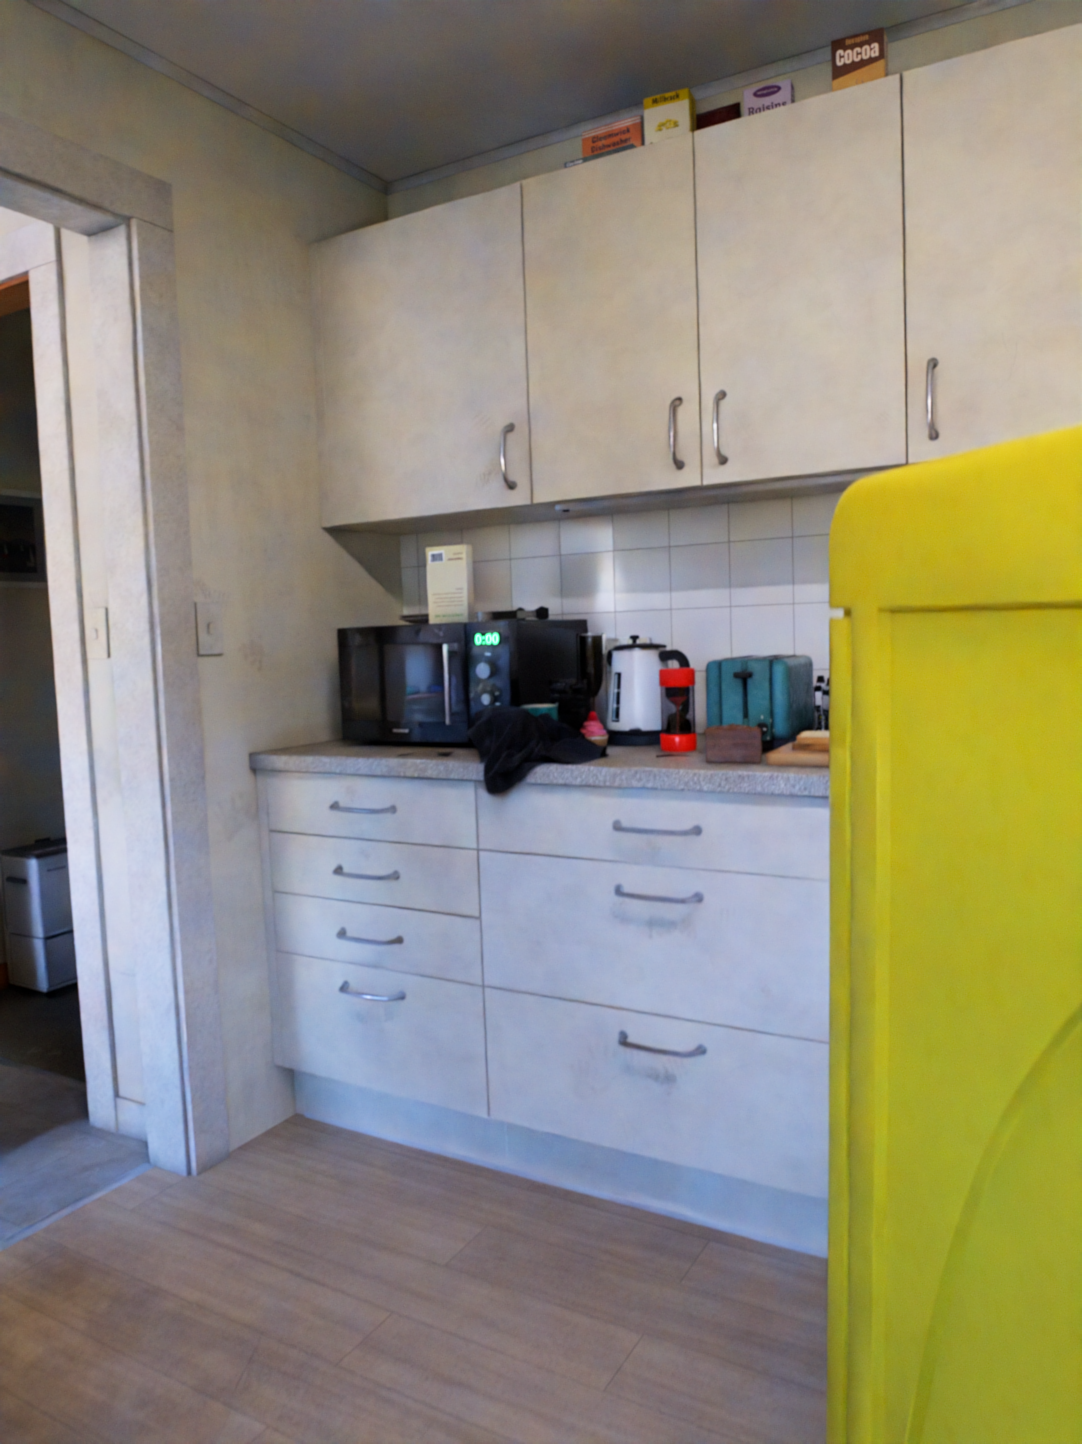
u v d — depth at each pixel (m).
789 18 2.082
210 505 2.299
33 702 3.659
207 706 2.299
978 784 0.885
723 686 2.082
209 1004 2.288
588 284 2.179
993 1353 0.928
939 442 1.859
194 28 2.043
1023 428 1.787
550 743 2.167
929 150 1.822
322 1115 2.504
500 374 2.307
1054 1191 0.842
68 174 1.957
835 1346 1.145
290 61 2.178
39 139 1.903
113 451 2.167
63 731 2.433
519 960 2.094
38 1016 3.288
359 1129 2.444
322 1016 2.385
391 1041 2.286
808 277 1.949
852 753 1.051
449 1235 2.005
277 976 2.450
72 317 2.318
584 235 2.174
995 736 0.860
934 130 1.815
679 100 2.164
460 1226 2.034
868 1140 1.058
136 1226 2.067
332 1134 2.437
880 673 1.001
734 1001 1.866
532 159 2.586
